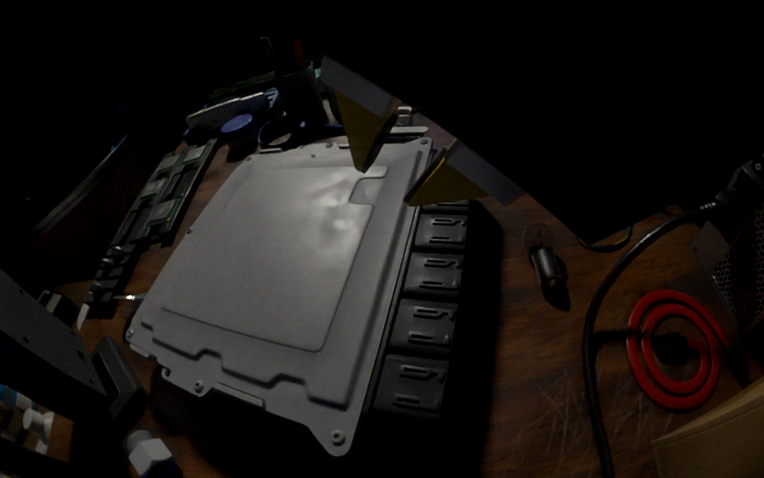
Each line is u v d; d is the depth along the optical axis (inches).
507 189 3.42
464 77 2.30
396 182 8.66
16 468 3.33
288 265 7.36
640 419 4.99
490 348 6.95
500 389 6.28
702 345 5.40
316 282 6.87
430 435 5.89
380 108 3.41
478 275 8.31
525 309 7.43
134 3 105.77
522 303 7.55
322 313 6.32
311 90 14.79
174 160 14.94
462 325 7.46
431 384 5.22
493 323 7.35
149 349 6.55
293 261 7.41
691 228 7.87
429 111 2.74
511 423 5.74
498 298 7.76
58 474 4.63
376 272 6.80
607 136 2.01
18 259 84.47
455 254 7.11
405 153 9.52
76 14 97.22
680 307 6.27
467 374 6.65
